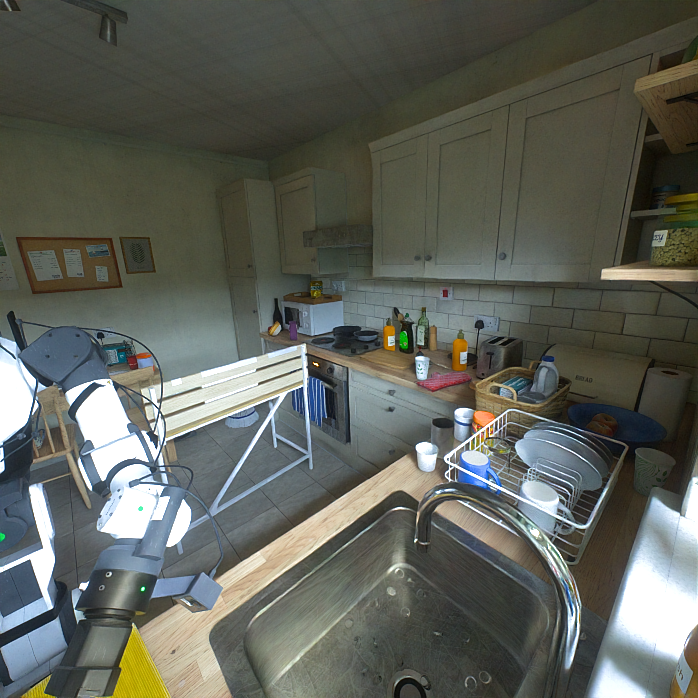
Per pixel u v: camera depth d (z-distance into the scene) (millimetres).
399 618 753
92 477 654
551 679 371
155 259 2875
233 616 605
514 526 366
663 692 356
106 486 663
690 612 432
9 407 641
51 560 798
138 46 1517
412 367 1911
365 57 1660
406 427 1859
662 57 1027
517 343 1645
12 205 2252
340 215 2623
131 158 2636
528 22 1445
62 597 852
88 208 2518
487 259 1558
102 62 1628
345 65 1724
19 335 753
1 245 2248
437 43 1568
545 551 347
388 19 1397
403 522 861
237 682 510
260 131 2576
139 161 2673
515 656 674
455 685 633
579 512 821
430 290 2219
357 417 2185
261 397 2025
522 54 1560
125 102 2040
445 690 626
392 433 1957
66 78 1757
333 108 2219
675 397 1061
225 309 3369
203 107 2141
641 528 567
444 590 801
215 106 2133
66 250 2471
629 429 1128
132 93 1935
